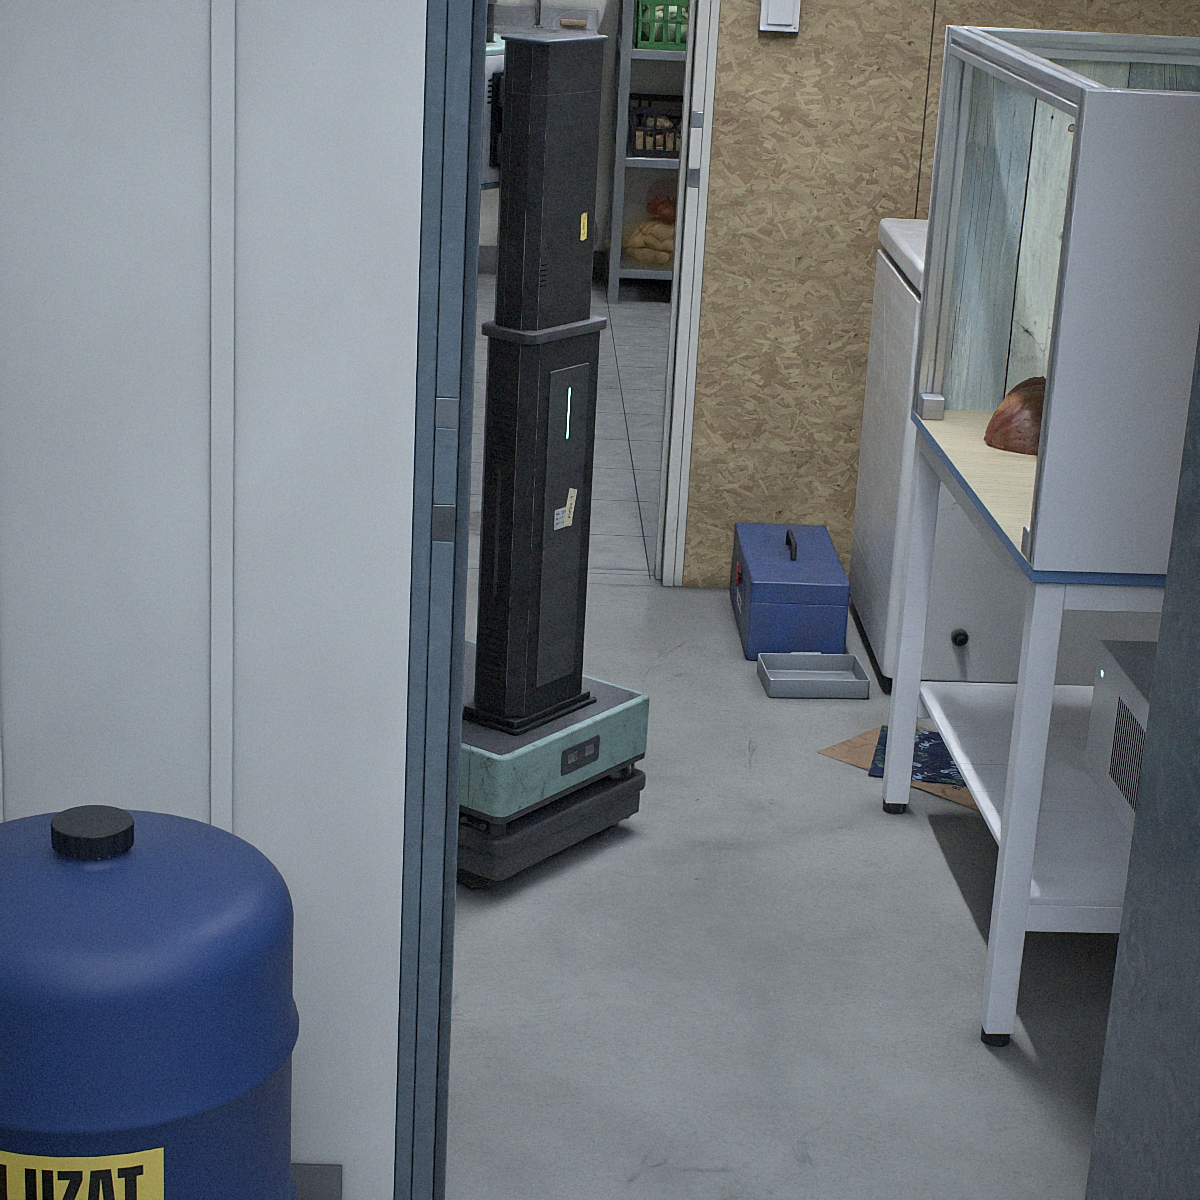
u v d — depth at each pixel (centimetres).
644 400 697.3
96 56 239.0
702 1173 303.6
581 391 370.2
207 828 246.4
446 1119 283.2
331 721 261.9
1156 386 308.1
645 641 496.0
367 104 241.2
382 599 257.6
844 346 515.9
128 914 225.4
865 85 498.6
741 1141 311.4
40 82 239.6
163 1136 225.1
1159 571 316.2
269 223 244.7
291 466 252.7
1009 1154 311.7
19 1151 223.0
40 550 254.9
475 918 369.4
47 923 223.2
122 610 257.2
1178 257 303.0
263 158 242.6
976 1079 329.9
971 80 378.4
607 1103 318.8
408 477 253.5
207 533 254.8
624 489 605.4
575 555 378.9
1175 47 378.6
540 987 349.0
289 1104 242.8
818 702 467.1
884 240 490.1
